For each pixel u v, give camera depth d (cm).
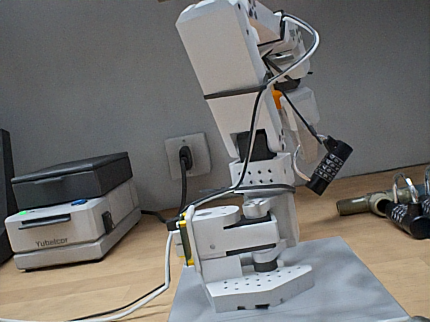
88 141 80.6
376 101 75.5
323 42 74.7
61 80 79.2
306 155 51.6
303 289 34.7
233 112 36.1
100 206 58.3
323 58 75.1
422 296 32.3
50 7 77.3
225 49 32.8
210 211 37.6
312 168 78.2
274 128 35.8
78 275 52.8
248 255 39.3
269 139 36.6
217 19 31.6
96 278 50.4
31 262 57.3
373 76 74.9
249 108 35.3
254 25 35.6
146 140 79.8
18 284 53.8
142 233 66.7
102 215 58.0
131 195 71.4
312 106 47.1
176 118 78.7
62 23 77.6
